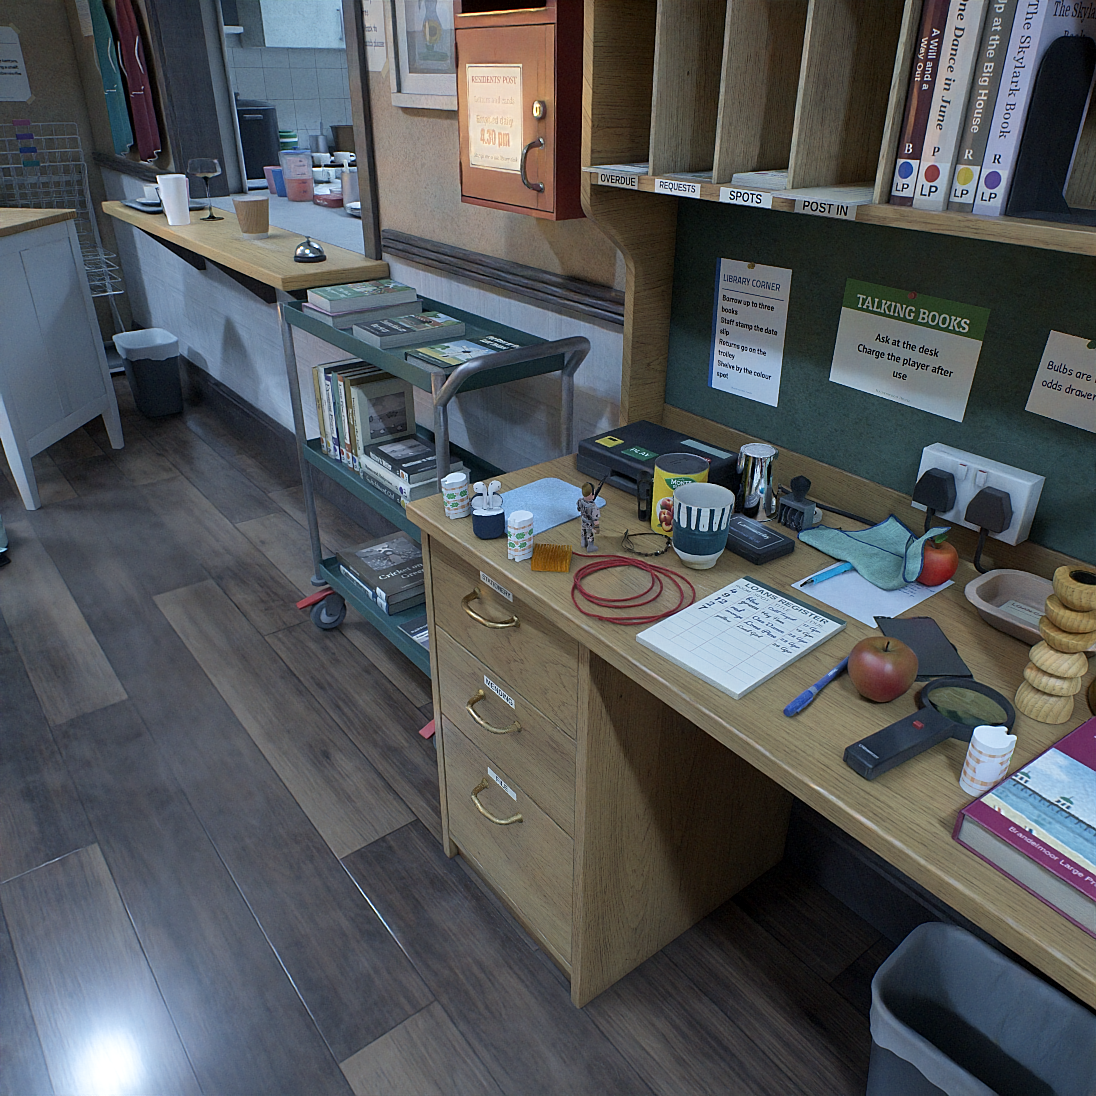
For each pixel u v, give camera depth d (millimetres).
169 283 3999
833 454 1337
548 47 1411
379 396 2000
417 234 2180
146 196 3223
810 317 1300
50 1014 1431
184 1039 1395
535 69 1449
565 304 1768
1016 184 888
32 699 2143
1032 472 1106
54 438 3123
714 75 1226
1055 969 677
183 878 1672
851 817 802
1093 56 886
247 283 2950
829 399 1315
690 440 1446
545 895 1421
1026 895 719
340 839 1759
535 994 1466
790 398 1371
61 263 3121
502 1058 1371
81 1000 1453
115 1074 1346
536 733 1285
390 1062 1364
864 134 1101
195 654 2311
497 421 2135
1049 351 1048
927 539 1129
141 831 1775
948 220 913
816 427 1348
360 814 1818
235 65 4572
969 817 750
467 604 1267
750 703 936
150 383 3793
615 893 1372
